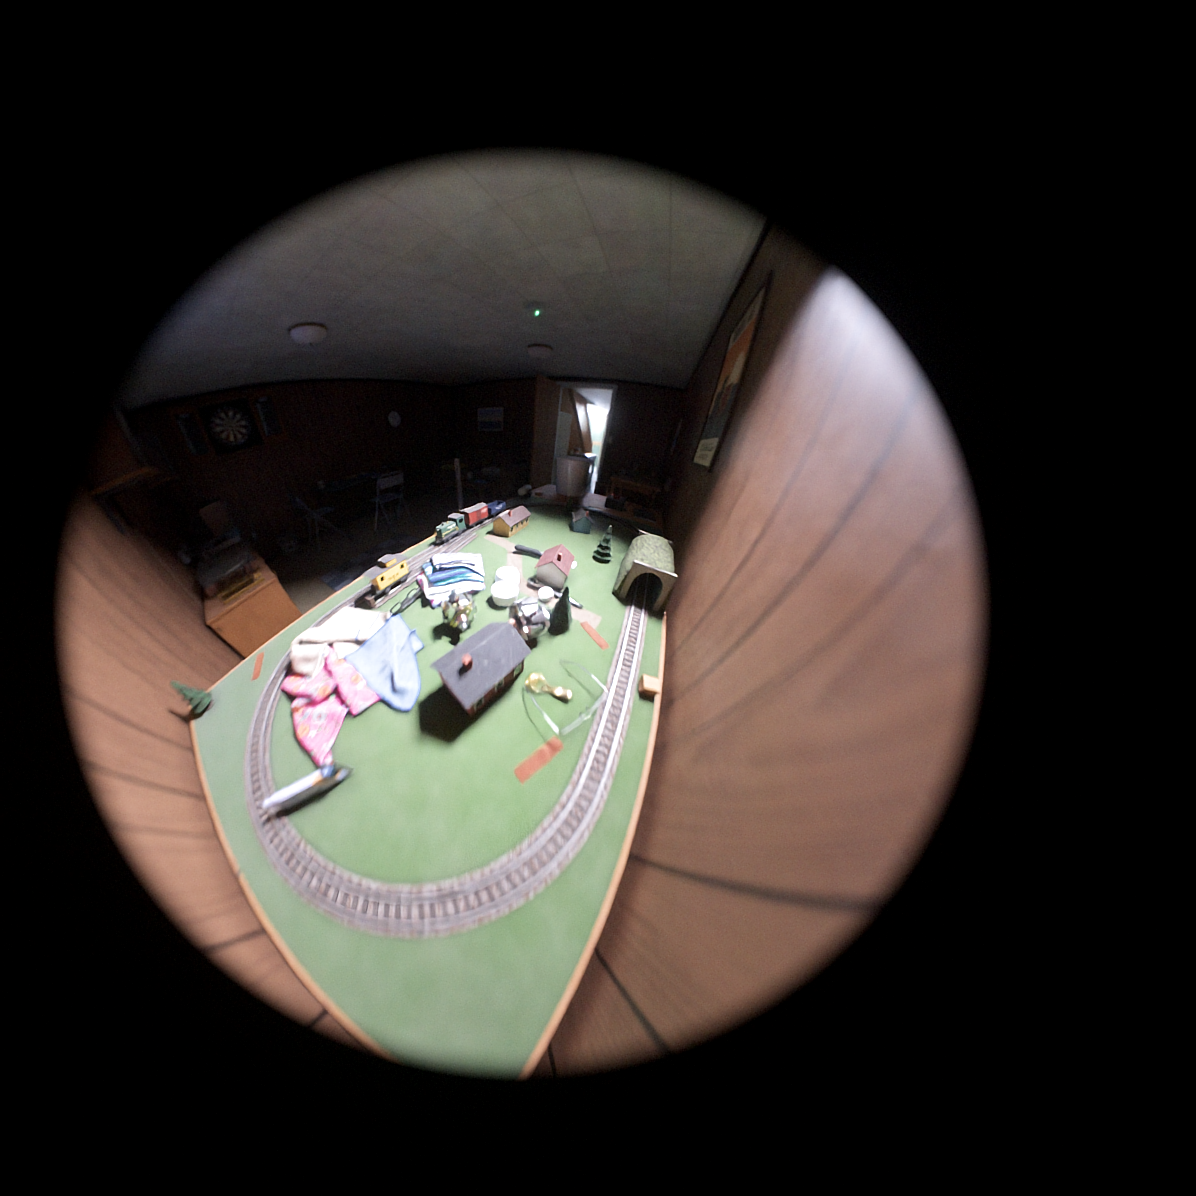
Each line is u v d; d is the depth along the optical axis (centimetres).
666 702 44.3
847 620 10.9
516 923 17.6
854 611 10.4
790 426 20.8
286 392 152.0
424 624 57.2
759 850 10.0
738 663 25.6
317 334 79.7
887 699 6.2
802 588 17.2
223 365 68.0
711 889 11.2
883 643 7.4
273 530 212.5
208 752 24.6
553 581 69.9
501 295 82.0
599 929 16.7
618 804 29.6
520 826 27.5
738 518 36.8
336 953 11.0
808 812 8.3
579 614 62.8
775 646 19.4
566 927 17.2
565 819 27.9
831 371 10.9
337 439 235.4
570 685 46.5
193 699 27.2
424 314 96.5
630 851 26.3
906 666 5.5
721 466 51.8
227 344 51.7
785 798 10.7
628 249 38.6
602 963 13.3
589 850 24.8
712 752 23.0
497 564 80.0
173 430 77.5
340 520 295.0
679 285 50.9
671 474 168.4
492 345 163.3
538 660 50.9
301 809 23.9
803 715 12.7
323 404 195.2
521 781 32.5
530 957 14.3
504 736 38.1
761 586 25.2
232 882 12.4
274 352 85.7
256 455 159.4
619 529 114.2
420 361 193.6
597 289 69.4
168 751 18.3
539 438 294.1
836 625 12.0
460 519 89.2
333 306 63.9
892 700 5.9
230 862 14.8
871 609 8.8
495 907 18.7
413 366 207.9
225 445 126.1
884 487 7.7
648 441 277.0
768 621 21.9
